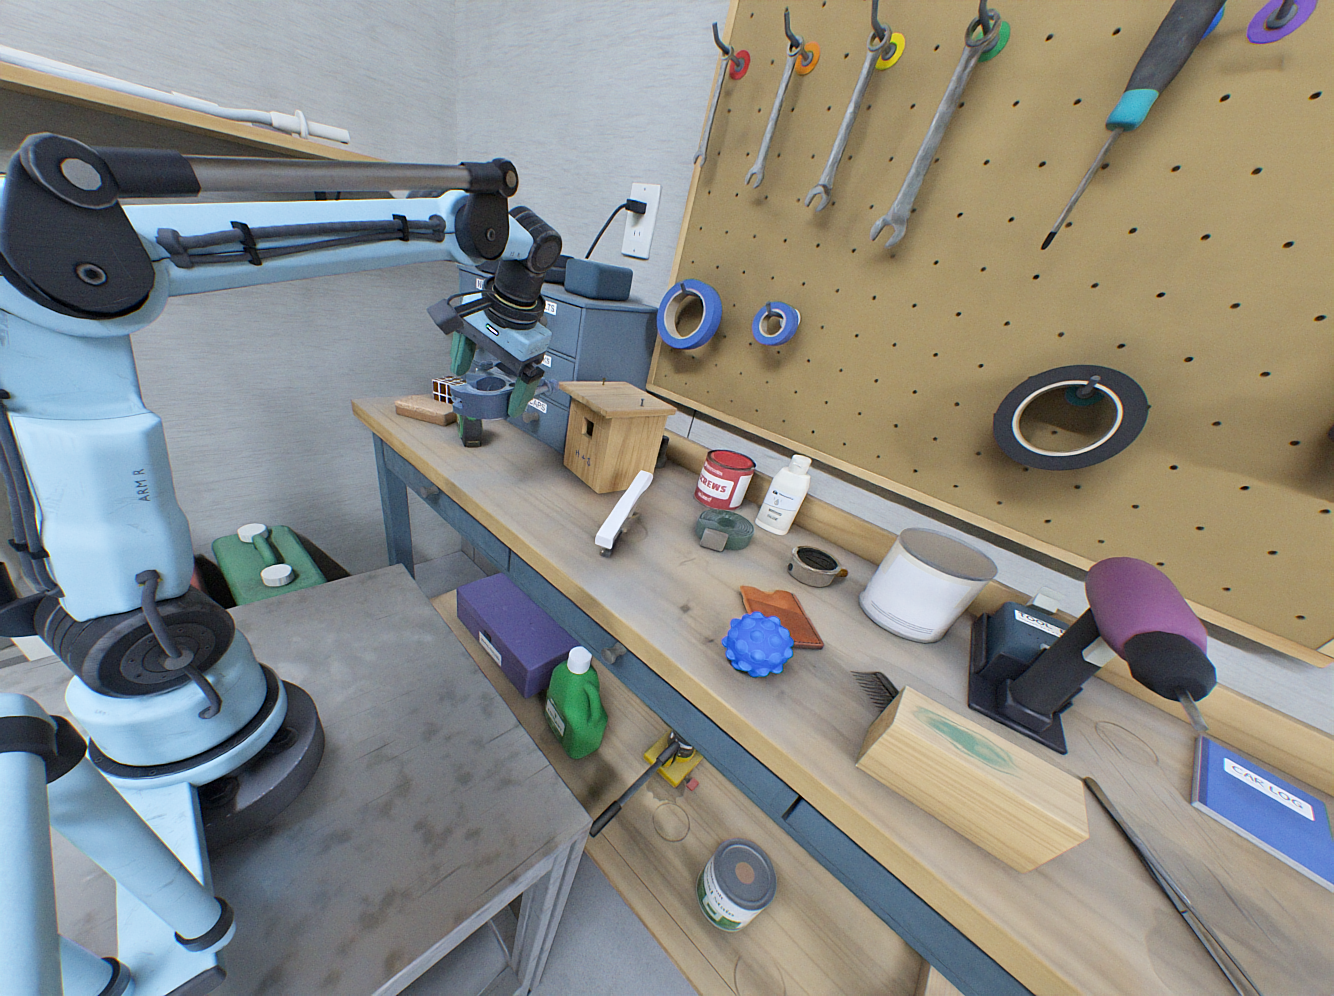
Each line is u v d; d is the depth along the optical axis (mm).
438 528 1754
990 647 548
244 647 374
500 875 403
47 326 215
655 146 793
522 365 548
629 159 835
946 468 618
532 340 527
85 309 213
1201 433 459
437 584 1696
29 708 152
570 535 653
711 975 744
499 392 606
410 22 987
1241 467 449
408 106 1056
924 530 603
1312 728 475
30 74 596
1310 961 336
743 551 696
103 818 186
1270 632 467
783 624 546
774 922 820
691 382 857
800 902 853
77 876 356
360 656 570
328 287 1133
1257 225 404
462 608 1263
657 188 805
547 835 436
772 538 746
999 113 490
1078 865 368
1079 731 494
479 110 1065
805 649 532
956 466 610
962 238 539
